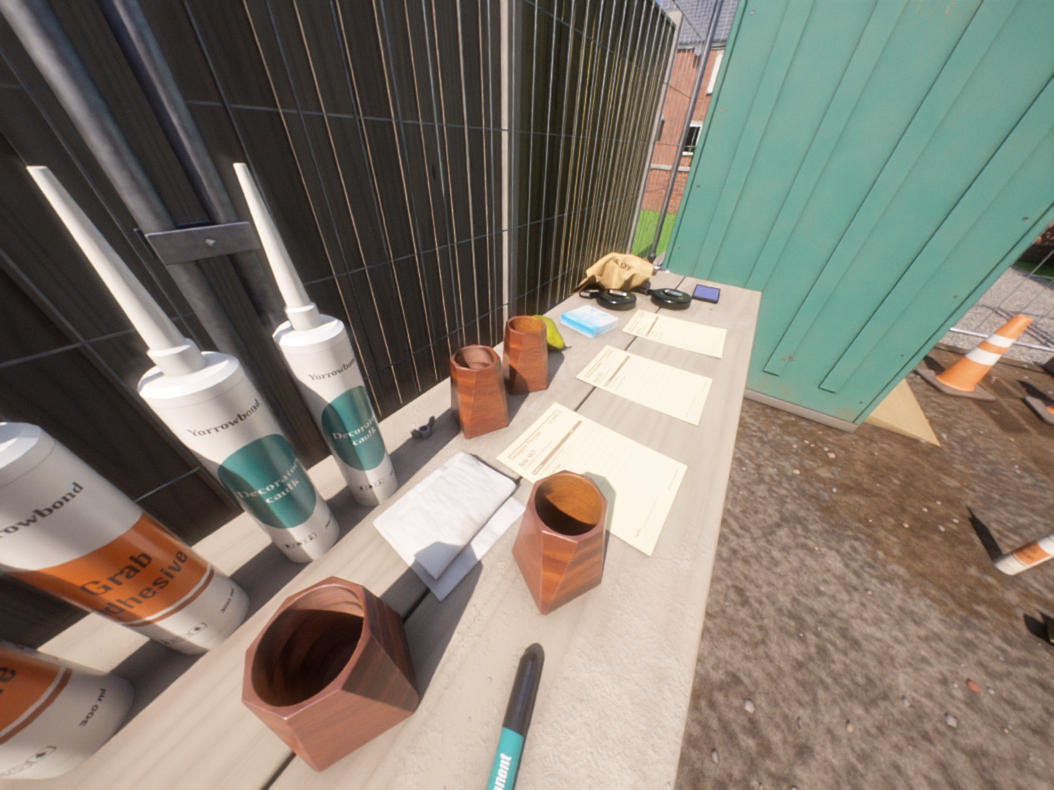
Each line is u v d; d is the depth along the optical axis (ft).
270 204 2.571
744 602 3.198
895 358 4.463
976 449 5.065
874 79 3.446
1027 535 3.916
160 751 0.708
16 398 1.926
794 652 2.894
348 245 3.205
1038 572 3.562
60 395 2.048
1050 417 5.684
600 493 0.860
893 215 3.840
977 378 6.115
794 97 3.805
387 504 1.204
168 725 0.739
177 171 2.124
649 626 0.933
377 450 1.086
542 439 1.499
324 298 3.192
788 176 4.155
